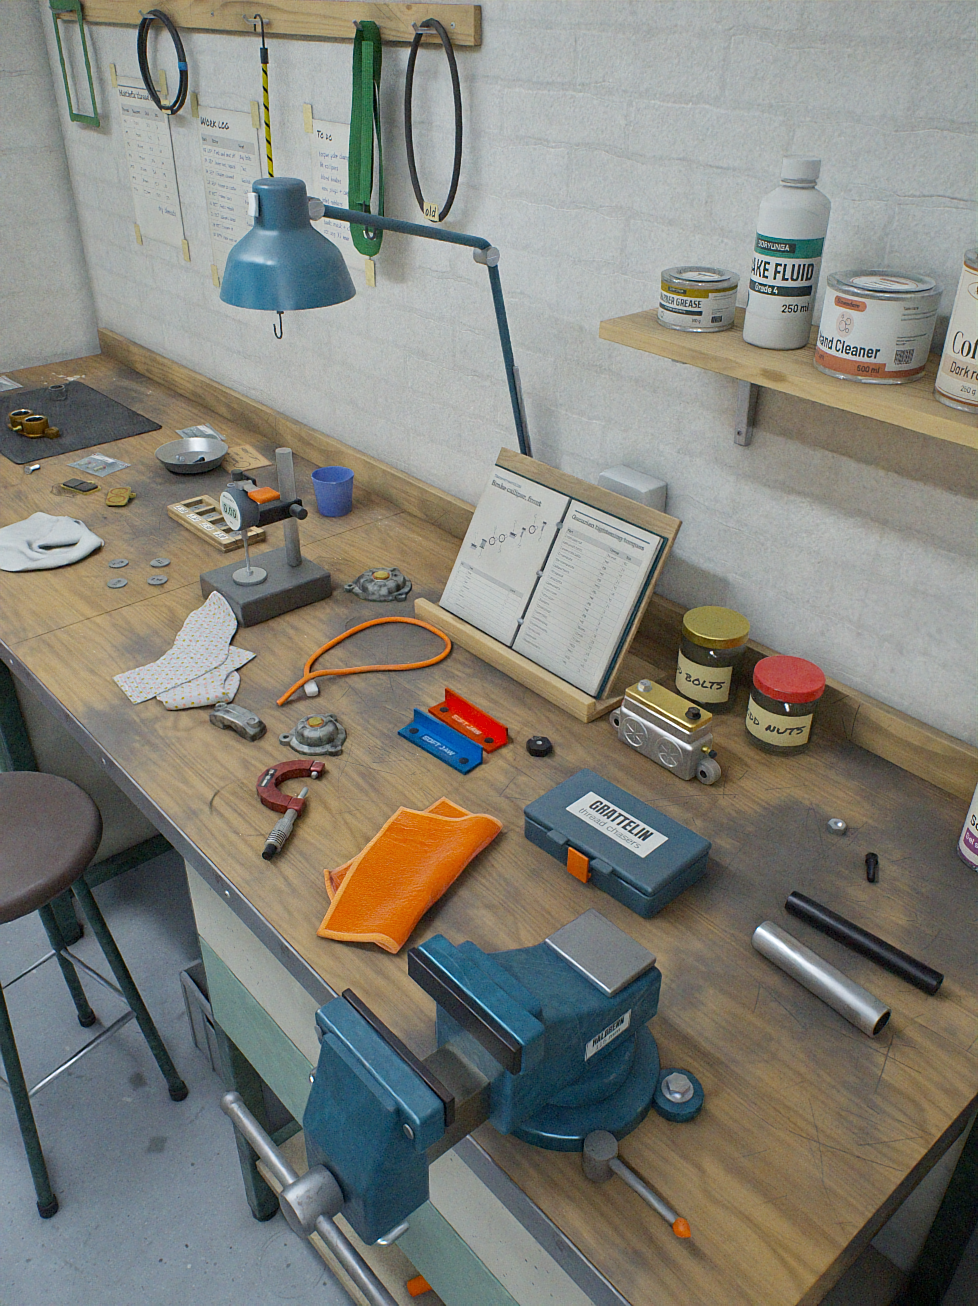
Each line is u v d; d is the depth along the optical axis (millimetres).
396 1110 672
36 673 1398
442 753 1251
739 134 1141
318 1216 705
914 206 1029
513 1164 821
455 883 1077
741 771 1235
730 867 1100
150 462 2015
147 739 1278
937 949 1008
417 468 1803
